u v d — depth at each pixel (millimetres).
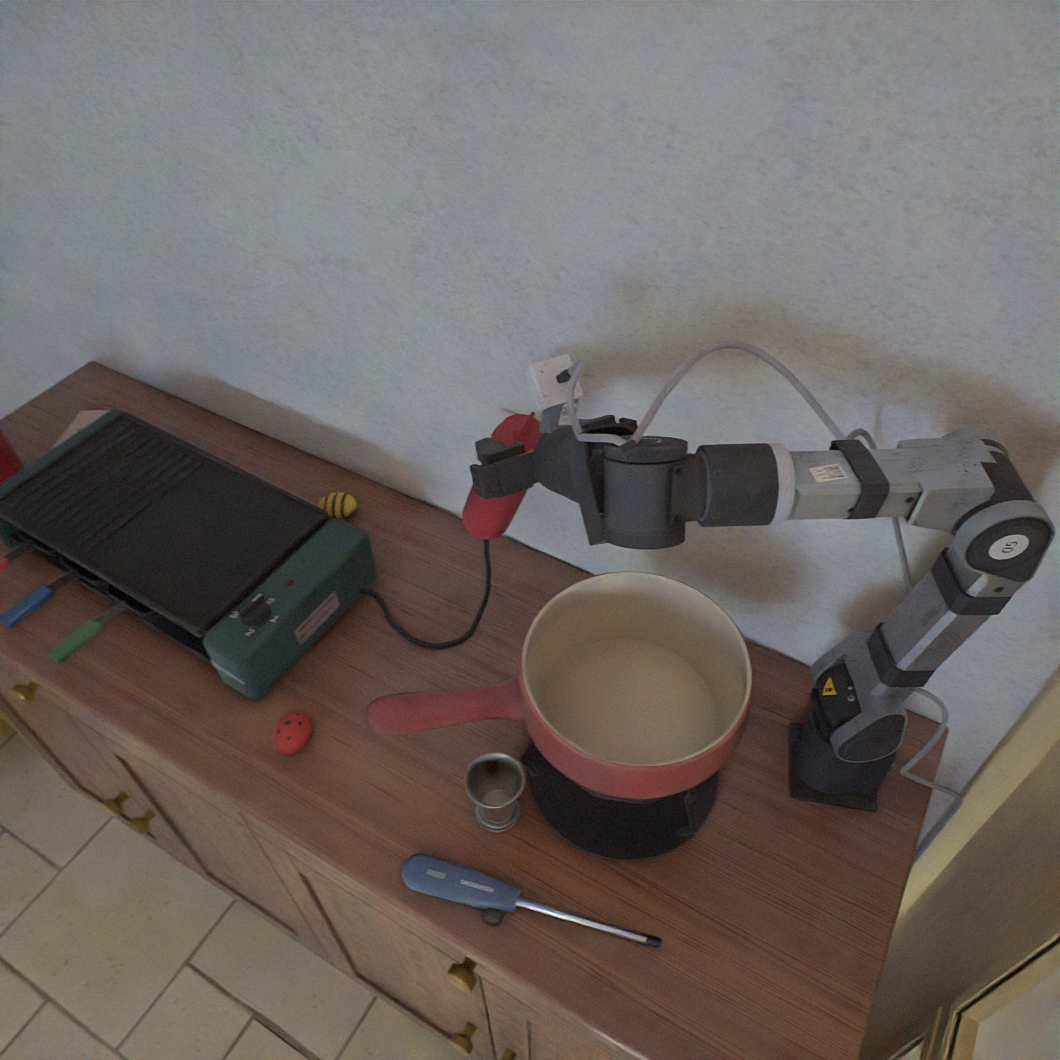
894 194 624
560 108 713
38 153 1131
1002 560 605
